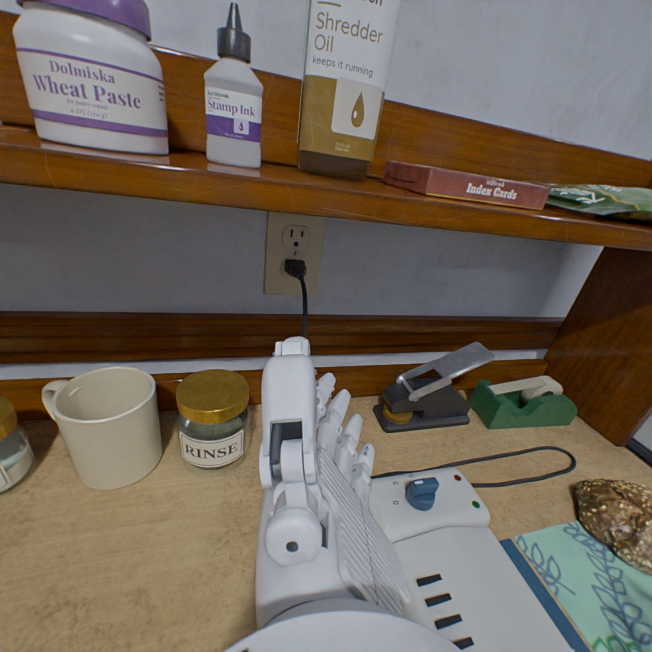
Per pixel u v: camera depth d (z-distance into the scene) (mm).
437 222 235
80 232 342
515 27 355
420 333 509
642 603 308
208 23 290
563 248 527
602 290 512
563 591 307
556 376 585
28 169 162
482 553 255
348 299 468
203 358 446
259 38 304
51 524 294
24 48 172
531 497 395
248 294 425
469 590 225
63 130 187
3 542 277
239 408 334
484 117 393
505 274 522
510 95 388
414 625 76
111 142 195
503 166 383
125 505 318
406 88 356
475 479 407
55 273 355
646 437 503
